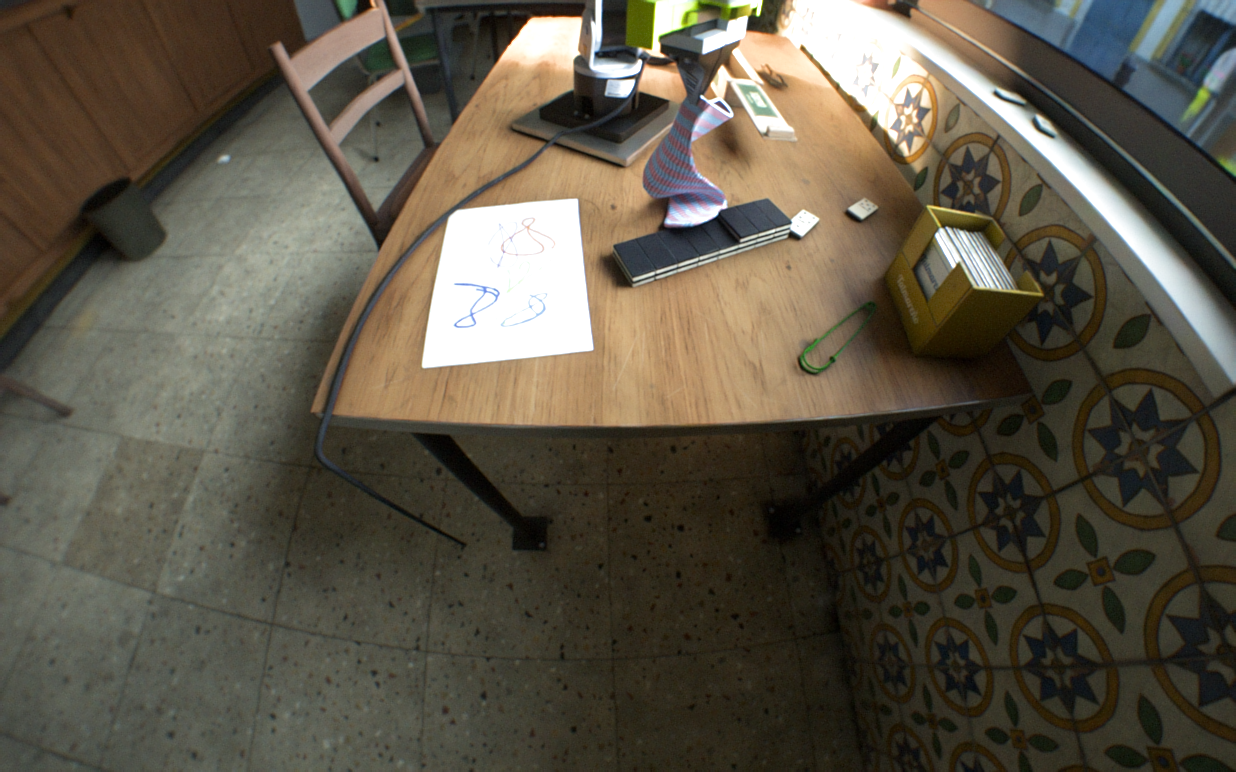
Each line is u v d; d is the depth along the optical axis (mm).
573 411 326
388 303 363
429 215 446
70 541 527
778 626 816
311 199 1496
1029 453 428
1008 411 469
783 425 349
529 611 775
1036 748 303
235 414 891
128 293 1034
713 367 369
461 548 833
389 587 741
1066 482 370
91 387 785
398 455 940
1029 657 359
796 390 364
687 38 292
